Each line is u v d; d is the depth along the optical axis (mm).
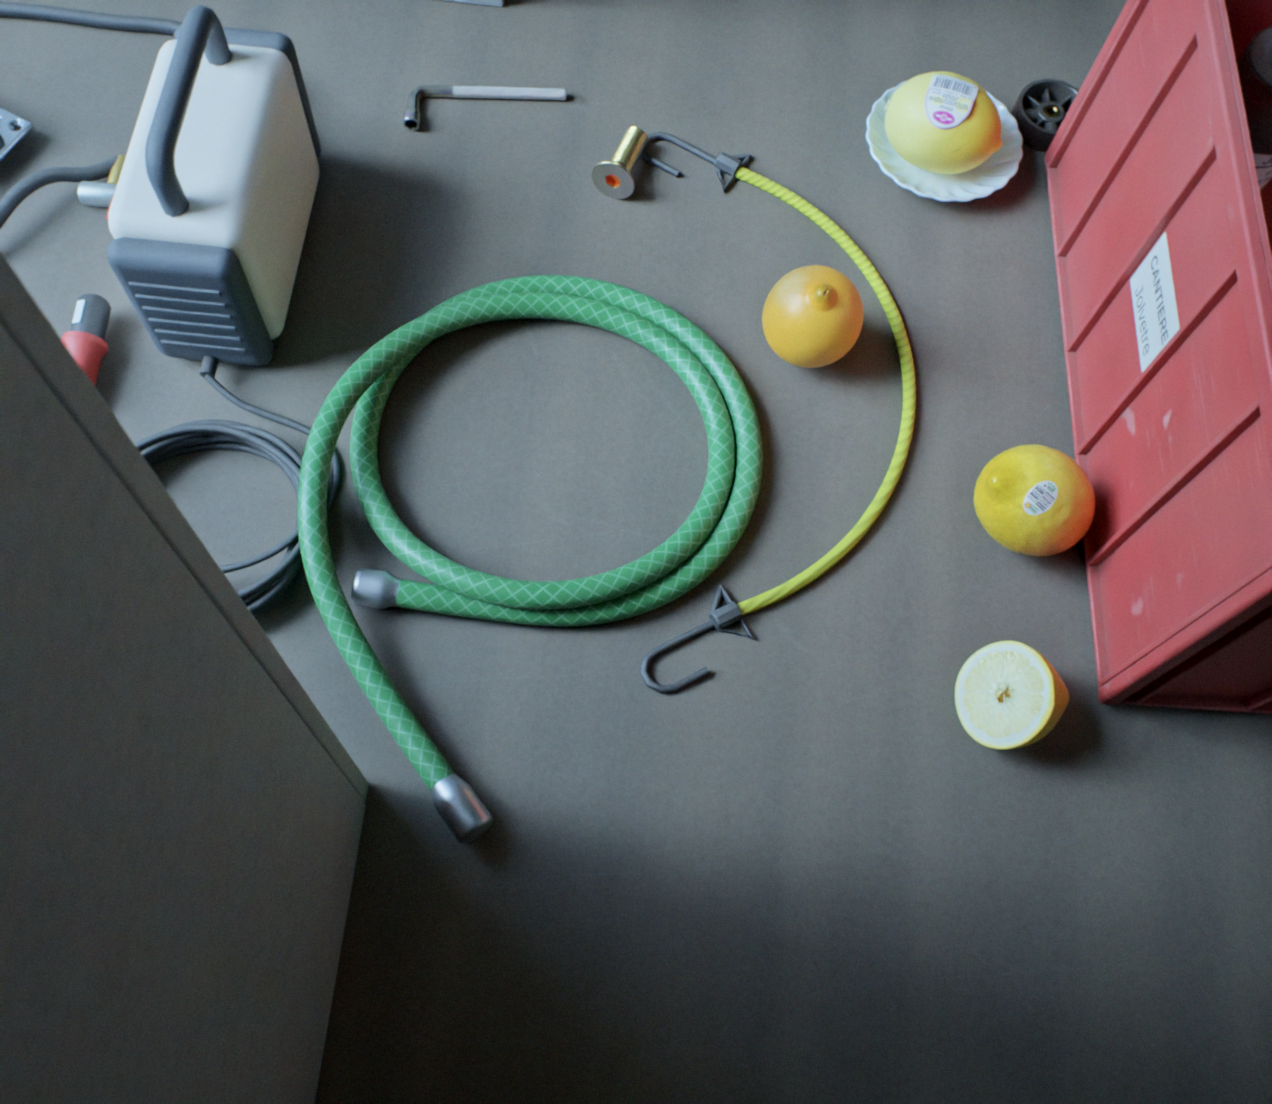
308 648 703
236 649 404
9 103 845
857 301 740
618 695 700
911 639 720
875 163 857
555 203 832
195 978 396
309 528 687
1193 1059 637
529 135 854
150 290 692
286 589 709
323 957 596
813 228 833
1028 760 695
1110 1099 628
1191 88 652
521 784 677
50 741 273
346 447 753
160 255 670
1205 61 623
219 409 760
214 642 381
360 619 711
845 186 848
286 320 787
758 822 675
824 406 779
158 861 350
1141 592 671
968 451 771
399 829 665
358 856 659
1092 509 703
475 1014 631
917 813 681
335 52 875
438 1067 620
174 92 652
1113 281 722
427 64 874
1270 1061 638
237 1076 460
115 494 294
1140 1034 641
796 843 671
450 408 767
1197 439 619
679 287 810
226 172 685
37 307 247
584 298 784
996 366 796
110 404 758
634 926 651
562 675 703
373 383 752
